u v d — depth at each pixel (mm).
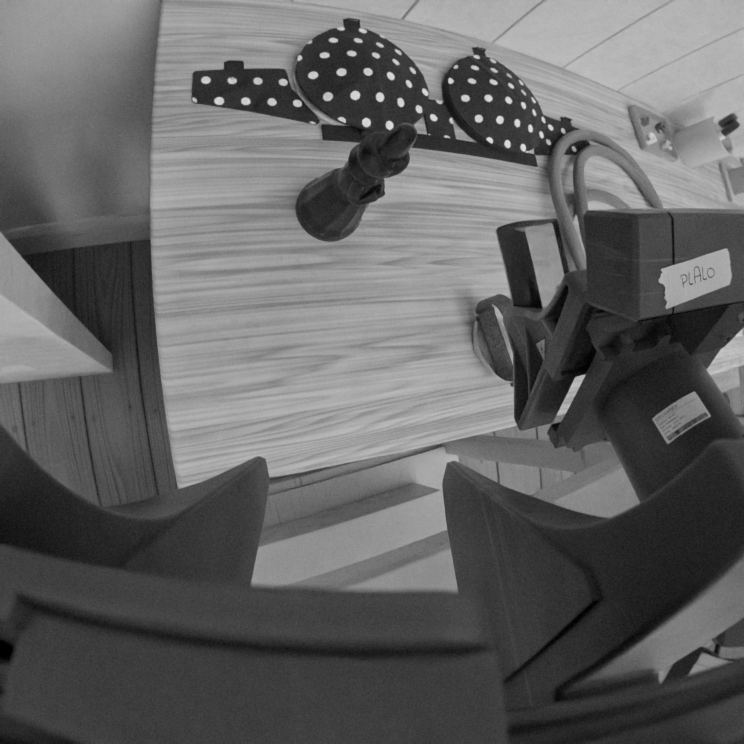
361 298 390
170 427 325
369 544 861
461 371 428
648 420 176
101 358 761
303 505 915
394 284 403
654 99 585
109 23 340
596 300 138
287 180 366
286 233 365
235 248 348
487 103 429
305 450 366
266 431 354
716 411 163
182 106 329
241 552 115
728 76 480
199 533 85
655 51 455
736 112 584
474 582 111
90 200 749
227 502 103
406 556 458
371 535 863
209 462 335
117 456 962
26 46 320
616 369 179
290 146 367
